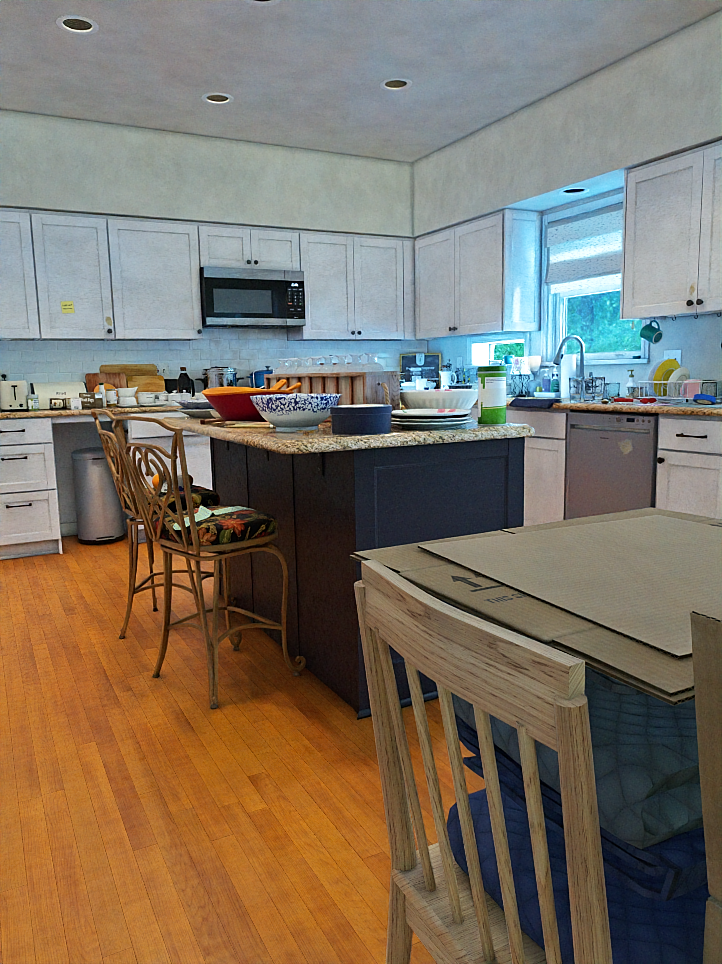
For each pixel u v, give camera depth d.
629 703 0.807
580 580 0.821
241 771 2.072
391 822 0.959
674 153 3.742
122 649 3.023
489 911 0.893
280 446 2.156
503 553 0.944
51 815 1.882
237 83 4.145
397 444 2.300
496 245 5.026
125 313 4.966
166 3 3.241
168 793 1.970
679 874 0.675
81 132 4.682
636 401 3.897
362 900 1.555
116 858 1.708
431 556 0.959
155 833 1.799
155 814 1.877
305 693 2.569
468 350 5.914
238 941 1.450
